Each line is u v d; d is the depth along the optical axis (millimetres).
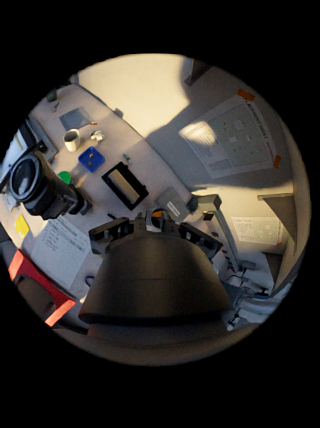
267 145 143
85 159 347
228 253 525
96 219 373
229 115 165
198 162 384
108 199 393
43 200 54
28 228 233
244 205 354
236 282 979
